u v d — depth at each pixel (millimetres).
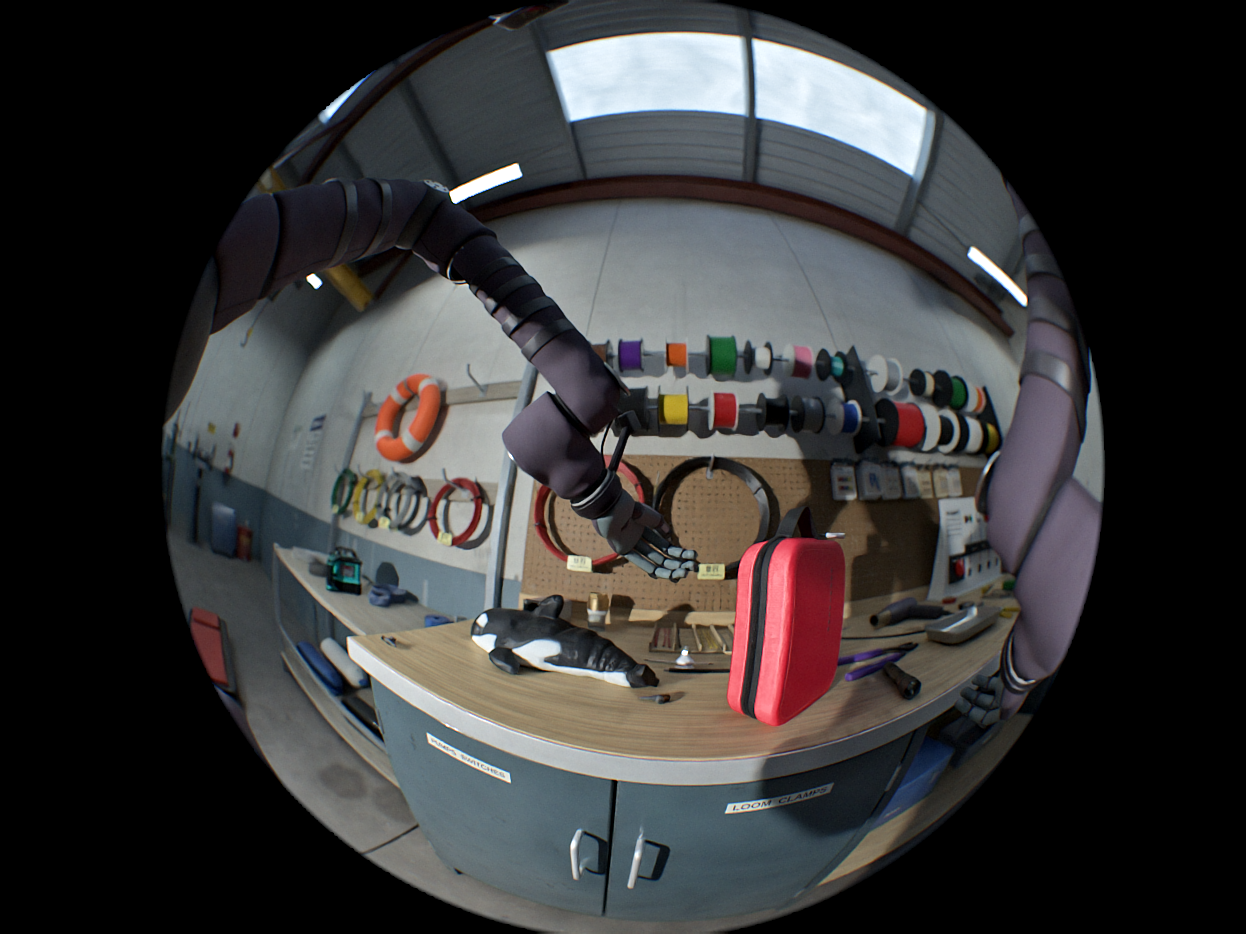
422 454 1243
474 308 1548
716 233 1499
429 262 231
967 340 1032
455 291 1686
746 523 938
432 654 372
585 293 1414
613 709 323
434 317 1621
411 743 227
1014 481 52
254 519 1458
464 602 989
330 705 467
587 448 303
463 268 232
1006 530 56
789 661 263
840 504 902
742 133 1134
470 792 197
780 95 611
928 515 809
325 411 1633
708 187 1527
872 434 859
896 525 833
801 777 171
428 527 1116
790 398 1076
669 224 1586
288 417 1935
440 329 1550
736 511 955
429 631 477
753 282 1307
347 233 99
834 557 354
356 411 1491
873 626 596
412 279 2004
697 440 1074
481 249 230
